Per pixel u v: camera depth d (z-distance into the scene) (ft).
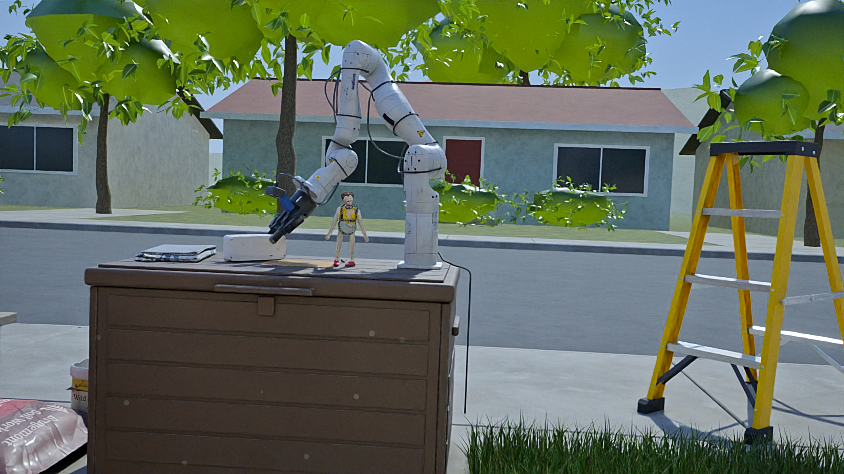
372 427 6.083
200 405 6.180
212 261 6.784
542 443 6.940
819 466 7.148
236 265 6.495
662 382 9.249
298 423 6.127
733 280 8.785
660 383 9.278
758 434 8.013
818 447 7.415
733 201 9.734
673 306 9.191
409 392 6.045
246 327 6.115
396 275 6.191
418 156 6.769
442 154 6.907
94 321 6.221
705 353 8.757
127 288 6.187
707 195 9.387
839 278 9.239
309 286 6.018
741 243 10.082
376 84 7.425
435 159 6.821
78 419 7.192
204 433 6.204
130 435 6.238
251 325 6.111
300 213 7.100
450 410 6.726
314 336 6.091
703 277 9.011
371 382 6.064
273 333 6.115
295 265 6.594
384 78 7.400
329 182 7.292
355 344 6.056
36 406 7.084
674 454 7.239
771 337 8.245
